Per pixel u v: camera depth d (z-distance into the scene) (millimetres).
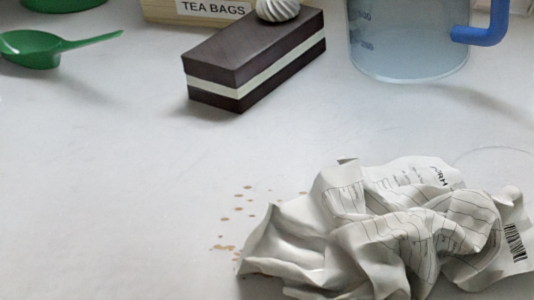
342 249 538
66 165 651
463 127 696
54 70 762
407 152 667
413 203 607
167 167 650
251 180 637
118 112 709
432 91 740
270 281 553
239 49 712
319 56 787
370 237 523
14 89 736
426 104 723
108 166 651
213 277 556
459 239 537
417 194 609
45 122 697
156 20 832
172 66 770
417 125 698
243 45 717
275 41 724
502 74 764
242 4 809
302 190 628
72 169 647
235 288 548
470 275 536
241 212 608
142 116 705
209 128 692
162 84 745
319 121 701
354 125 697
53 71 760
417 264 530
